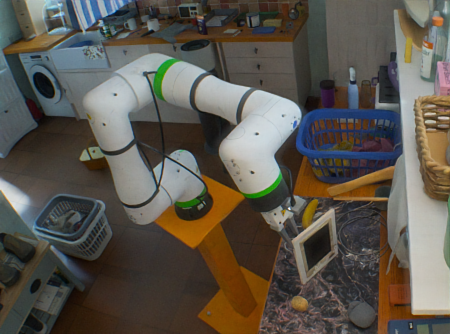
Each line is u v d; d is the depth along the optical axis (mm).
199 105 834
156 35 2678
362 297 967
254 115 748
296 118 815
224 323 1660
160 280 1848
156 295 1761
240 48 2718
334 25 2614
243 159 677
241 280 1586
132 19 2912
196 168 1163
